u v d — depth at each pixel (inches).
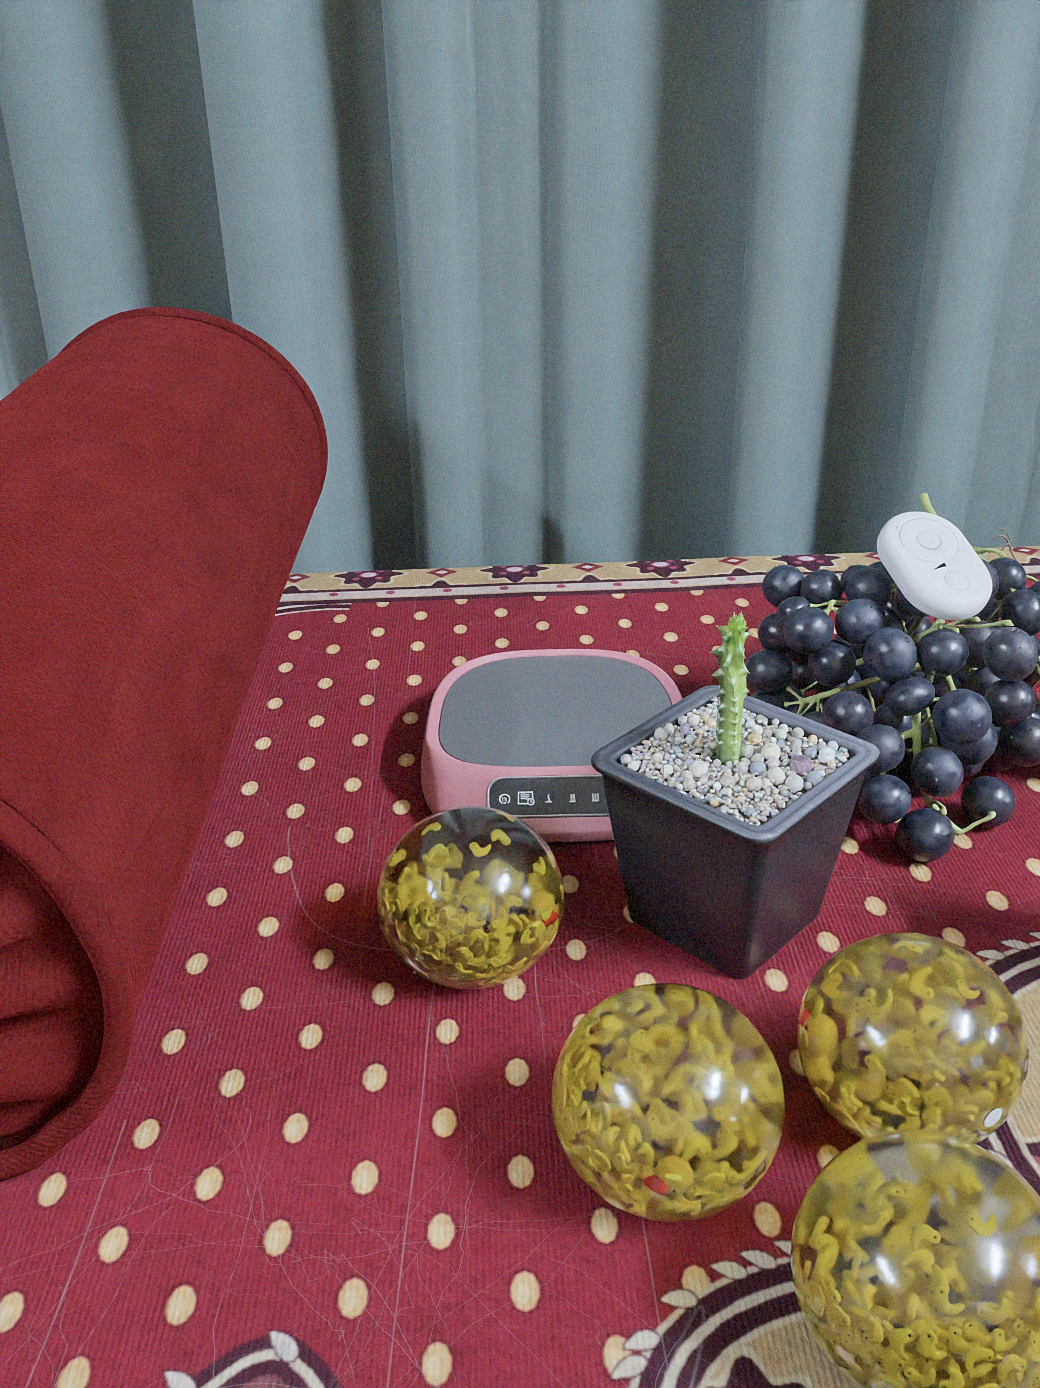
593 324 32.54
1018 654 20.41
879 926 18.92
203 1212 14.68
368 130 31.81
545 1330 13.23
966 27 28.92
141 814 14.84
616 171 30.89
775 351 32.34
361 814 21.95
